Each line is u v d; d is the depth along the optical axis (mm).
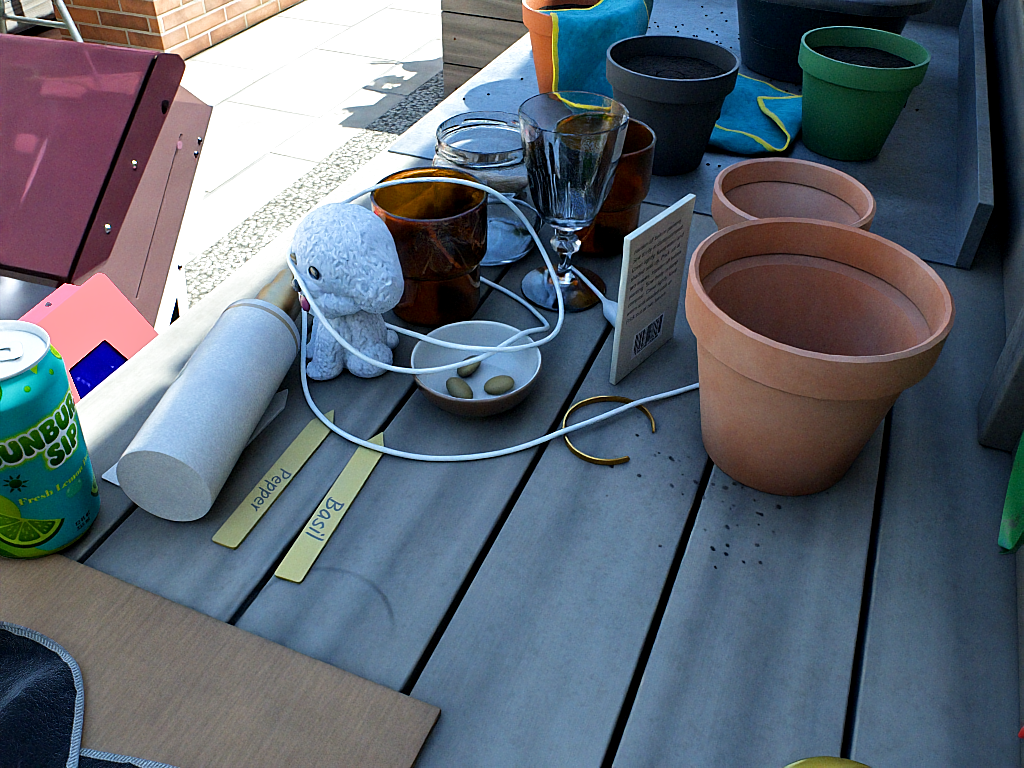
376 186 592
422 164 837
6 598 443
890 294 504
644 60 827
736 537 487
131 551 474
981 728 399
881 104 802
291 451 532
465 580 466
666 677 419
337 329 566
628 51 826
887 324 505
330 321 567
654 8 1220
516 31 2800
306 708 399
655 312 588
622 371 587
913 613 448
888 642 435
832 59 787
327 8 3981
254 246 2363
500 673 420
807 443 470
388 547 479
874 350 515
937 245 731
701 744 393
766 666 424
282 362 551
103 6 3327
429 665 423
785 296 539
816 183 638
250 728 391
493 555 476
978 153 738
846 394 429
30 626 430
